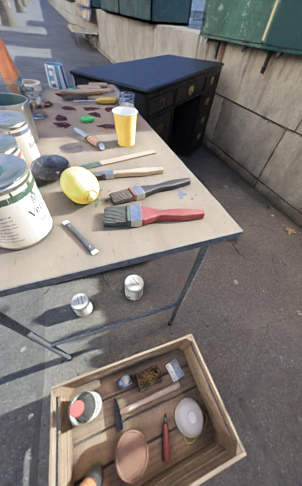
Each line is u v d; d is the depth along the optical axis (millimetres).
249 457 728
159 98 1256
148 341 957
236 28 1641
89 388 818
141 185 487
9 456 701
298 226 1572
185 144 2148
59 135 653
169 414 779
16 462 693
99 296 1095
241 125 1897
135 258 345
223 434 684
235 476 698
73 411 579
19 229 307
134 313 1044
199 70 1562
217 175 2021
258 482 695
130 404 792
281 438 766
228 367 903
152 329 995
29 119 562
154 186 458
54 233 369
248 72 1722
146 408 793
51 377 842
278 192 1685
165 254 369
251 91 1728
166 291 1138
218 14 1784
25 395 802
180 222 408
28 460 696
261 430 775
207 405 770
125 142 612
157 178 513
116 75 1286
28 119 559
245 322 1043
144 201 446
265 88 1608
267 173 1744
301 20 1230
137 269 1224
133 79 1243
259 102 1677
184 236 382
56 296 1080
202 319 1042
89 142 631
